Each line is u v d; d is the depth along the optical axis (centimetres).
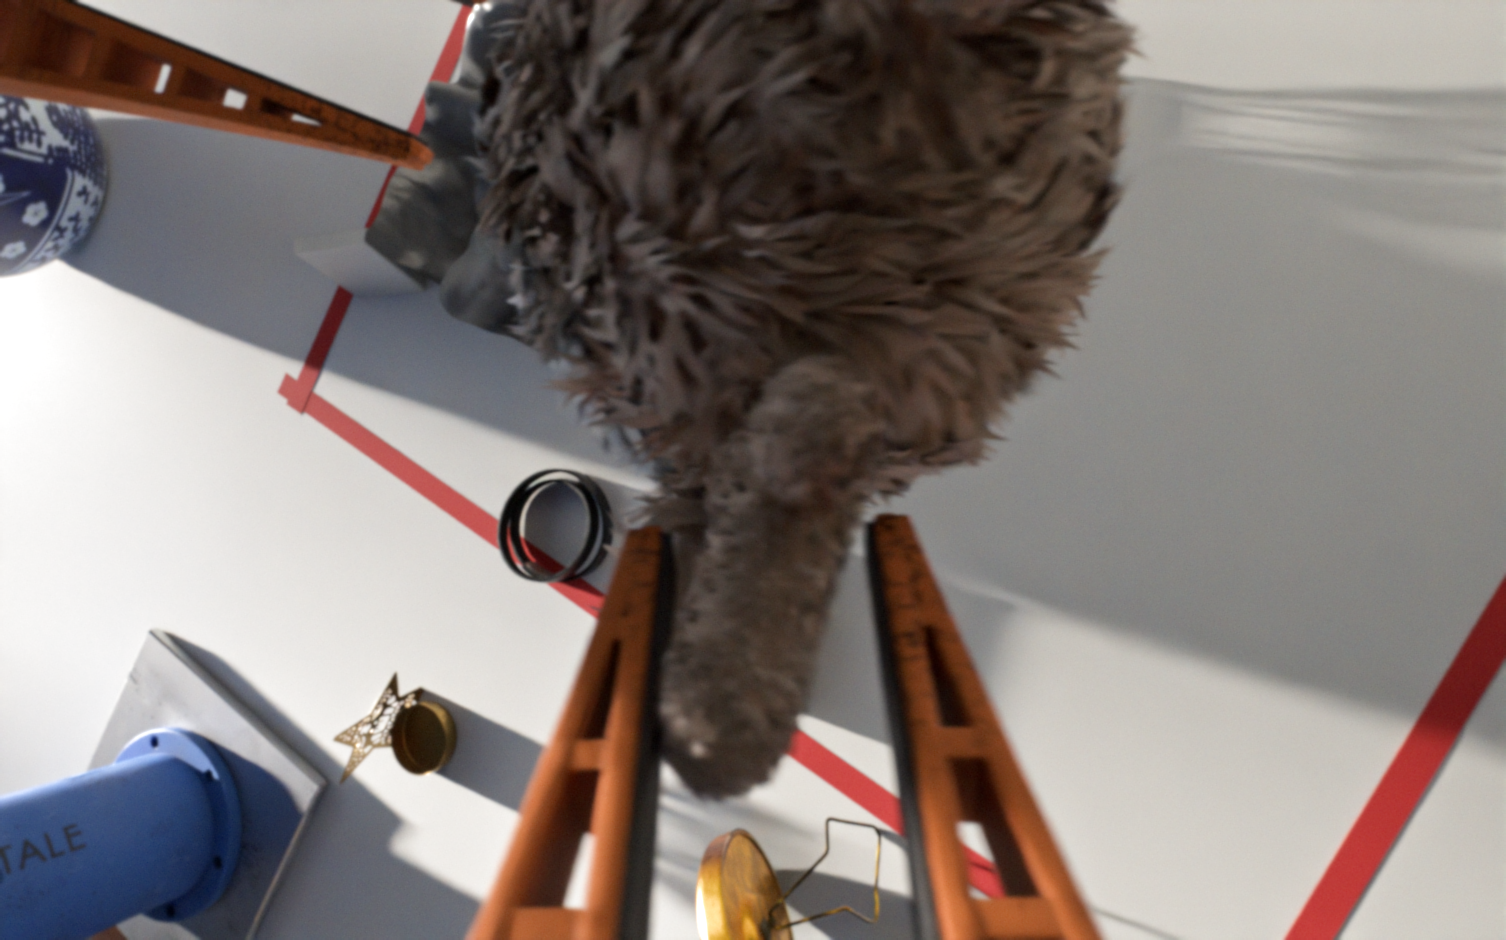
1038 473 46.7
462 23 61.1
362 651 60.3
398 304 61.3
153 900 58.2
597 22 8.6
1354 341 42.3
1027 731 46.0
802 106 7.8
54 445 71.9
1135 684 44.5
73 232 68.8
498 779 56.2
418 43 62.2
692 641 8.4
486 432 58.2
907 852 7.7
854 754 48.9
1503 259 40.6
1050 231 9.1
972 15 7.5
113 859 54.6
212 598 65.1
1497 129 41.0
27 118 62.1
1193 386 44.5
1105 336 46.0
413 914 57.6
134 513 68.4
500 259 10.9
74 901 52.4
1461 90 41.6
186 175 68.9
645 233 8.7
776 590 8.3
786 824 49.9
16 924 49.4
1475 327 40.8
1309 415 42.8
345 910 59.4
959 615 47.5
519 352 57.8
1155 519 44.7
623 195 9.1
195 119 16.6
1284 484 42.9
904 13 8.3
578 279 9.3
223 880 60.8
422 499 59.5
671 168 8.4
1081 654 45.4
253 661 63.5
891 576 9.4
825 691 49.6
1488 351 40.6
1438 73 42.0
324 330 63.3
